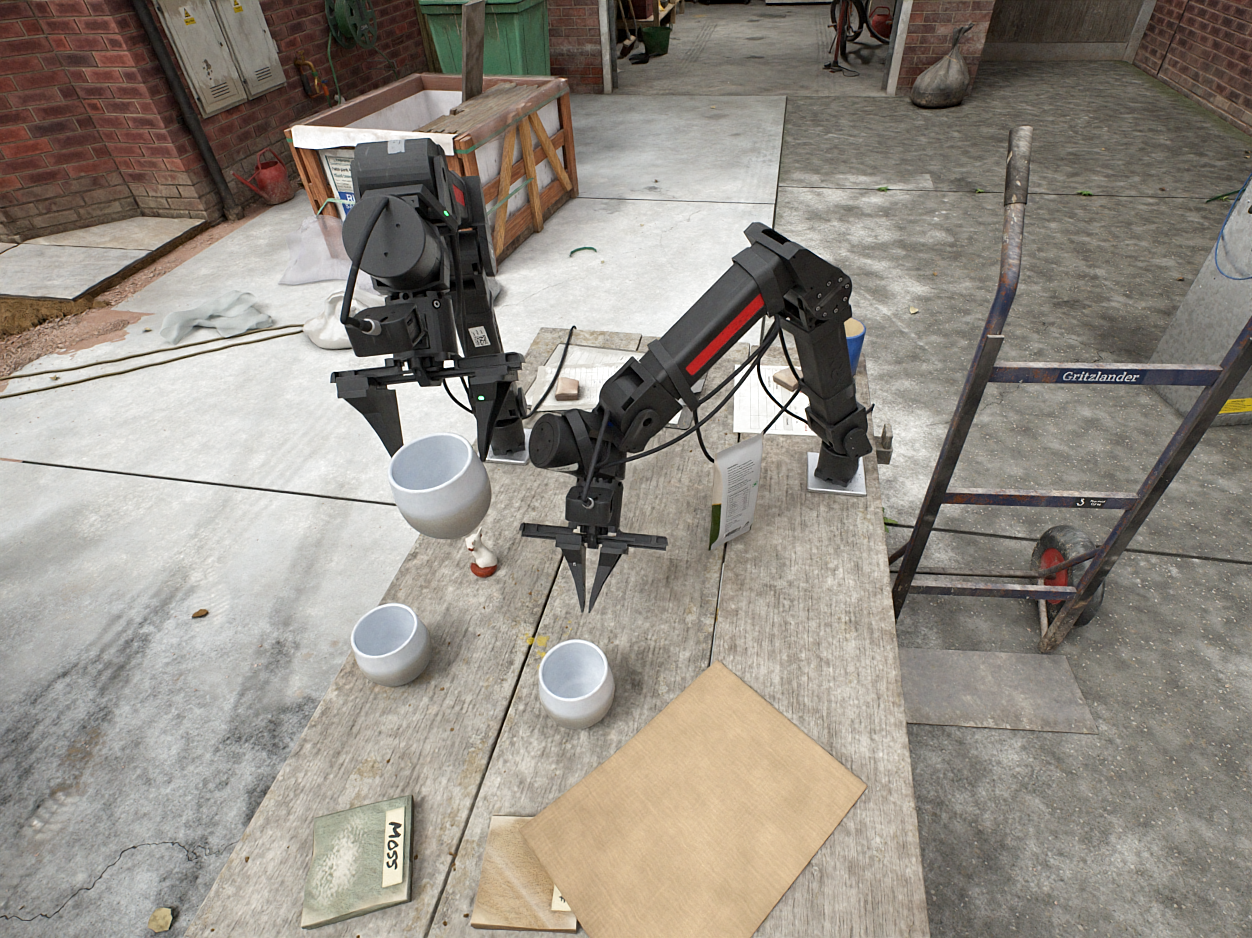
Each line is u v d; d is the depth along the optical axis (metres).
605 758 0.724
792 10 9.342
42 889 1.349
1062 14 6.235
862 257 3.383
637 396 0.715
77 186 3.816
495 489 1.052
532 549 0.954
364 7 4.867
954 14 5.266
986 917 1.254
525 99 3.429
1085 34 6.300
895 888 0.622
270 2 4.295
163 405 2.623
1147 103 5.263
